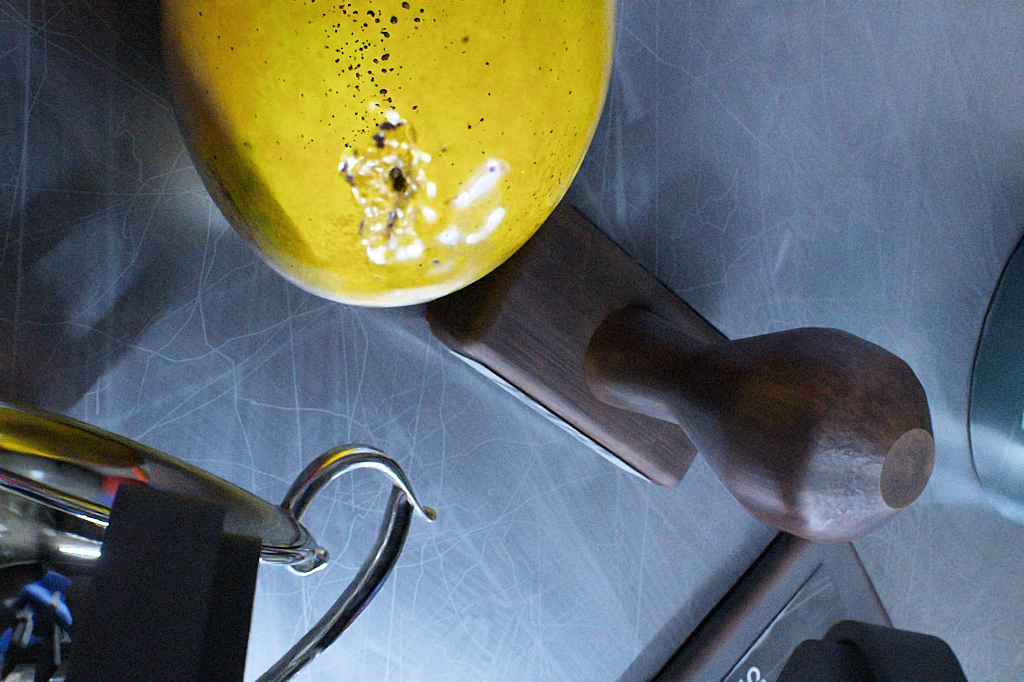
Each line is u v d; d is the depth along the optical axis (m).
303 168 0.161
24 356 0.193
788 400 0.193
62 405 0.198
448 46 0.155
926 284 0.316
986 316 0.333
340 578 0.236
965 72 0.304
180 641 0.057
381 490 0.237
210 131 0.166
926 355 0.323
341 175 0.161
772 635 0.302
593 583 0.274
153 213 0.199
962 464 0.344
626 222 0.255
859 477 0.190
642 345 0.227
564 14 0.163
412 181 0.162
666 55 0.250
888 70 0.289
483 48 0.157
